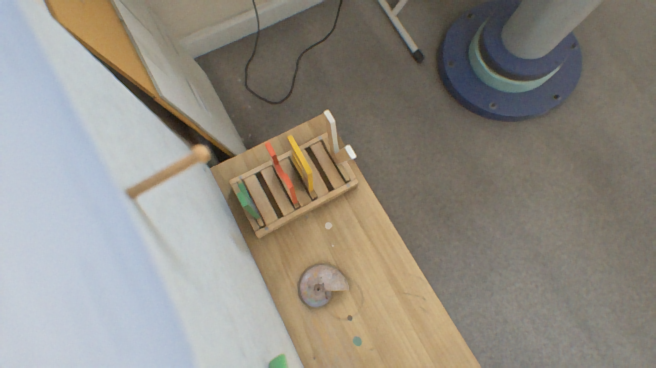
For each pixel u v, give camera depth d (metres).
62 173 0.151
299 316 0.701
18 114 0.145
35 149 0.143
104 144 0.290
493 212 1.173
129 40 0.655
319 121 0.816
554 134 1.250
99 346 0.119
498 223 1.164
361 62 1.319
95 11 0.573
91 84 0.339
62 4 0.470
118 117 0.361
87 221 0.149
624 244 1.154
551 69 1.156
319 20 1.364
